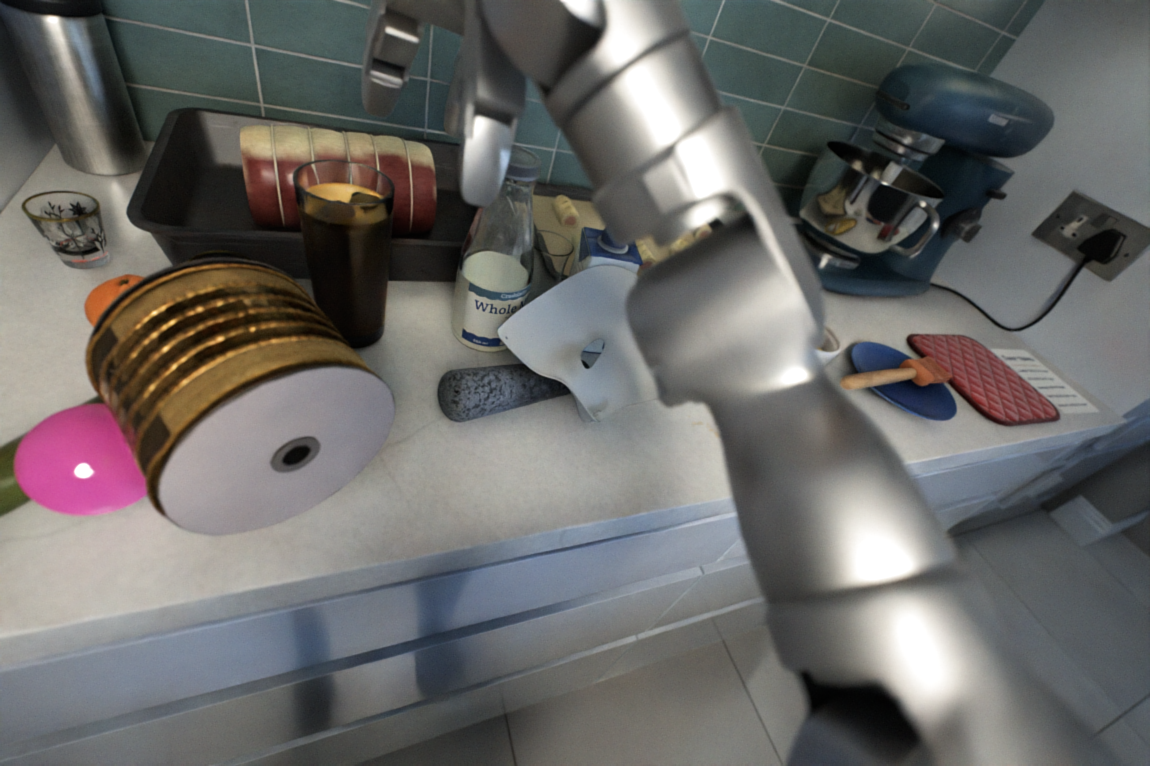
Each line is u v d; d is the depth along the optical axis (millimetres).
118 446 305
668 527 511
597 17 166
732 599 878
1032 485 1744
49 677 327
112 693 373
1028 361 870
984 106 684
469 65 237
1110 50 810
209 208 550
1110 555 2008
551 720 1085
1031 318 921
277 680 478
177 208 507
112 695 375
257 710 501
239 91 604
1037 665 1535
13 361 367
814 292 183
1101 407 821
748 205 175
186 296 283
